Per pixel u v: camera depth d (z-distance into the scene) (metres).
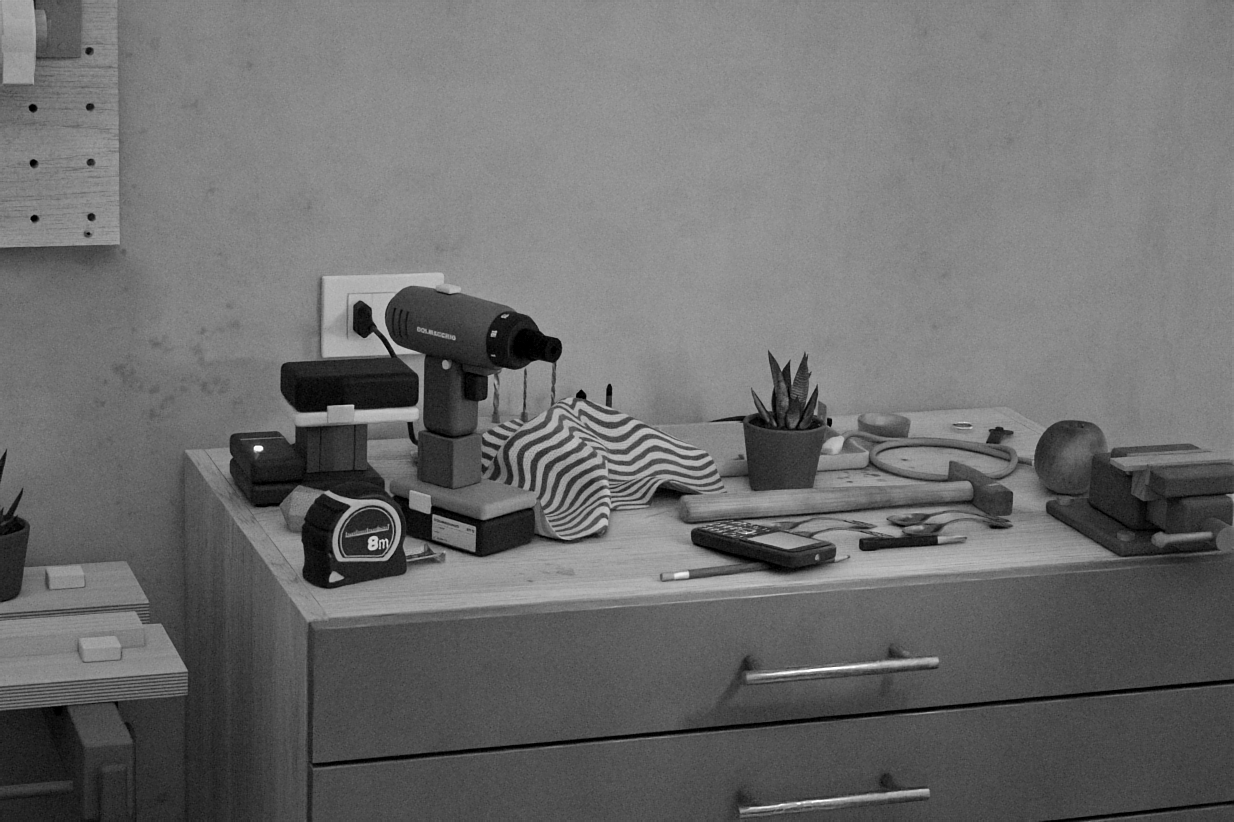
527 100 2.618
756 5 2.670
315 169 2.567
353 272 2.605
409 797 2.171
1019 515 2.470
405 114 2.582
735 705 2.246
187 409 2.585
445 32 2.575
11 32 2.316
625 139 2.661
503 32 2.593
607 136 2.654
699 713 2.237
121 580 2.530
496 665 2.166
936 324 2.823
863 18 2.710
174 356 2.568
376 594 2.187
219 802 2.502
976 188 2.799
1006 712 2.334
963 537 2.379
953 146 2.778
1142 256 2.883
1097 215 2.852
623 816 2.238
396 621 2.132
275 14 2.518
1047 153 2.815
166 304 2.553
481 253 2.642
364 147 2.577
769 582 2.255
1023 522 2.449
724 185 2.707
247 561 2.326
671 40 2.650
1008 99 2.785
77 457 2.562
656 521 2.411
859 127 2.739
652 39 2.644
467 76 2.593
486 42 2.590
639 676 2.210
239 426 2.606
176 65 2.500
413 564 2.266
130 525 2.596
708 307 2.734
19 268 2.500
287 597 2.182
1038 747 2.354
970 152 2.786
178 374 2.574
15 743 2.613
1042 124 2.805
